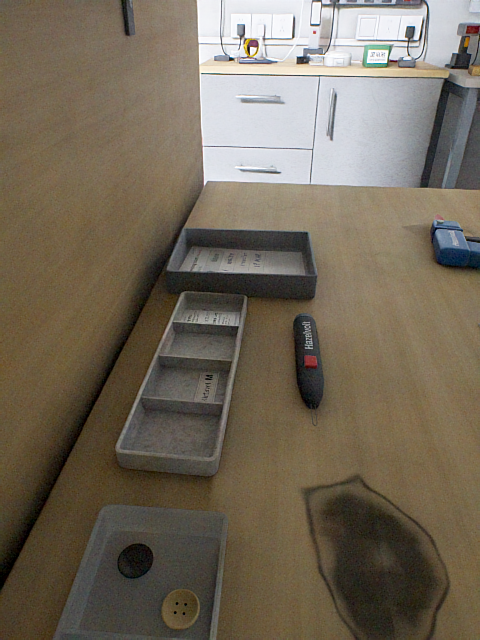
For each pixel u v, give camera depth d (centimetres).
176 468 31.6
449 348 44.4
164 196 61.1
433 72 169.9
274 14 197.9
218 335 45.2
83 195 35.9
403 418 36.6
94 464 32.7
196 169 82.9
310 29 191.2
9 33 25.2
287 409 37.4
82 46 34.3
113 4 39.8
